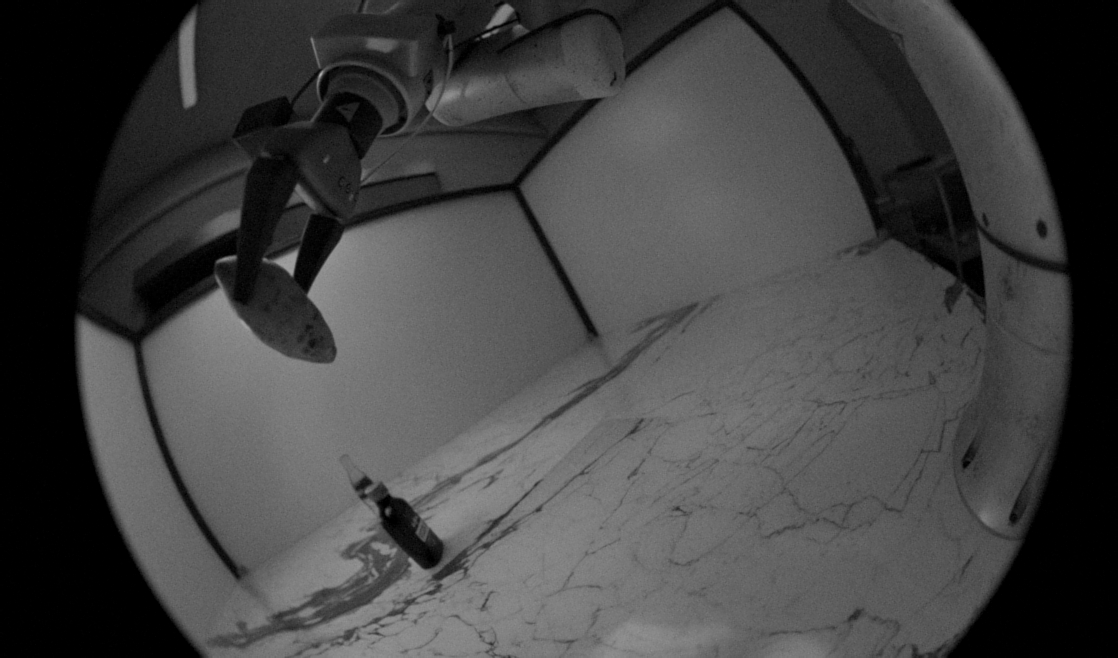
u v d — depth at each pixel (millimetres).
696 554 174
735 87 581
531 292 1267
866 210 492
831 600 68
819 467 174
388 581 250
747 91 566
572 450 465
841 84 819
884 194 982
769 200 697
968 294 123
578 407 647
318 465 579
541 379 1123
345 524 485
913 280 255
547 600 184
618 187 1018
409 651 126
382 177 1248
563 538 266
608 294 1278
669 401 460
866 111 799
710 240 886
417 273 957
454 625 167
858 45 530
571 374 968
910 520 66
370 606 195
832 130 445
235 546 244
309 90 814
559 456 465
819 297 460
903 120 615
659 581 164
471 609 188
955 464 55
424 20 98
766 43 425
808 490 162
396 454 757
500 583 222
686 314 936
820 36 690
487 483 476
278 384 557
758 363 403
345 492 607
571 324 1366
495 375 1063
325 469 590
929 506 58
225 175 582
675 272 1025
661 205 945
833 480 151
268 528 374
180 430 231
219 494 283
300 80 695
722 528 185
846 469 150
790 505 162
